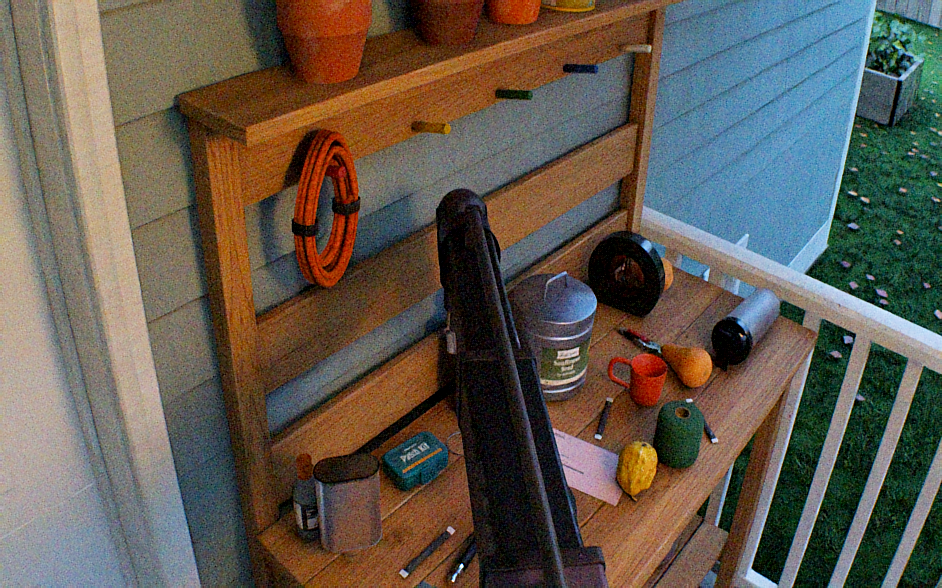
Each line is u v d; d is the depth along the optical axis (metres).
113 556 1.170
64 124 0.773
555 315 1.360
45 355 0.983
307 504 1.114
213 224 0.933
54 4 0.715
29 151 0.852
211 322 1.043
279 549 1.131
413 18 1.150
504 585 0.552
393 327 1.345
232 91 0.891
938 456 1.543
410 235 1.307
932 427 2.755
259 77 0.933
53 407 1.014
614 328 1.625
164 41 0.860
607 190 1.794
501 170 1.454
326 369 1.246
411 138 1.239
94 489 1.107
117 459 1.007
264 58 0.971
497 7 1.156
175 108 0.904
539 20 1.192
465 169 1.375
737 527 1.885
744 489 1.835
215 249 0.950
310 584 1.083
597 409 1.414
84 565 1.129
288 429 1.181
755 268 1.716
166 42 0.863
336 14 0.867
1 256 0.895
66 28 0.733
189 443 1.072
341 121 1.056
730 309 1.696
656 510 1.217
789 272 1.689
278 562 1.120
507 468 0.661
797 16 2.479
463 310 0.869
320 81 0.914
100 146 0.799
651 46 1.642
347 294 1.173
